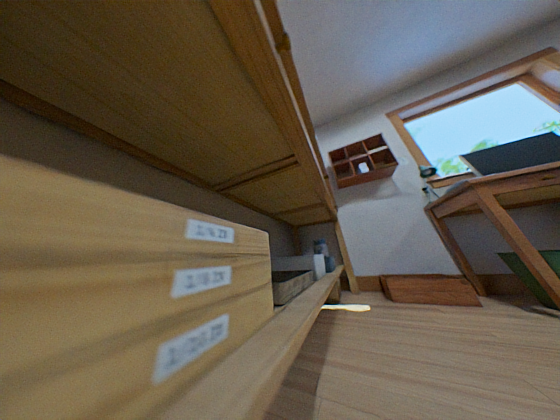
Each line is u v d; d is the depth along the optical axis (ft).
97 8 0.688
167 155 1.625
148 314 0.340
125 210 0.348
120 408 0.272
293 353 0.544
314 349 1.780
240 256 0.683
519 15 4.191
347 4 3.794
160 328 0.354
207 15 0.730
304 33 4.233
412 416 0.990
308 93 5.793
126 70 0.909
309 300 1.072
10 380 0.198
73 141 1.283
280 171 1.976
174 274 0.411
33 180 0.248
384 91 5.923
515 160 3.474
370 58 4.884
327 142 6.735
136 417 0.286
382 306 3.012
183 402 0.343
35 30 0.737
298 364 1.550
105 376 0.267
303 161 1.796
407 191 4.638
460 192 2.942
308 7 3.796
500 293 3.163
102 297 0.286
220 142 1.502
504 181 2.473
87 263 0.280
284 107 1.138
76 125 1.173
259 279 0.767
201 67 0.921
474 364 1.382
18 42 0.771
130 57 0.855
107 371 0.270
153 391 0.316
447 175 4.206
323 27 4.147
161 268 0.386
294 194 2.860
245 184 2.244
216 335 0.474
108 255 0.305
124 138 1.377
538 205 3.360
